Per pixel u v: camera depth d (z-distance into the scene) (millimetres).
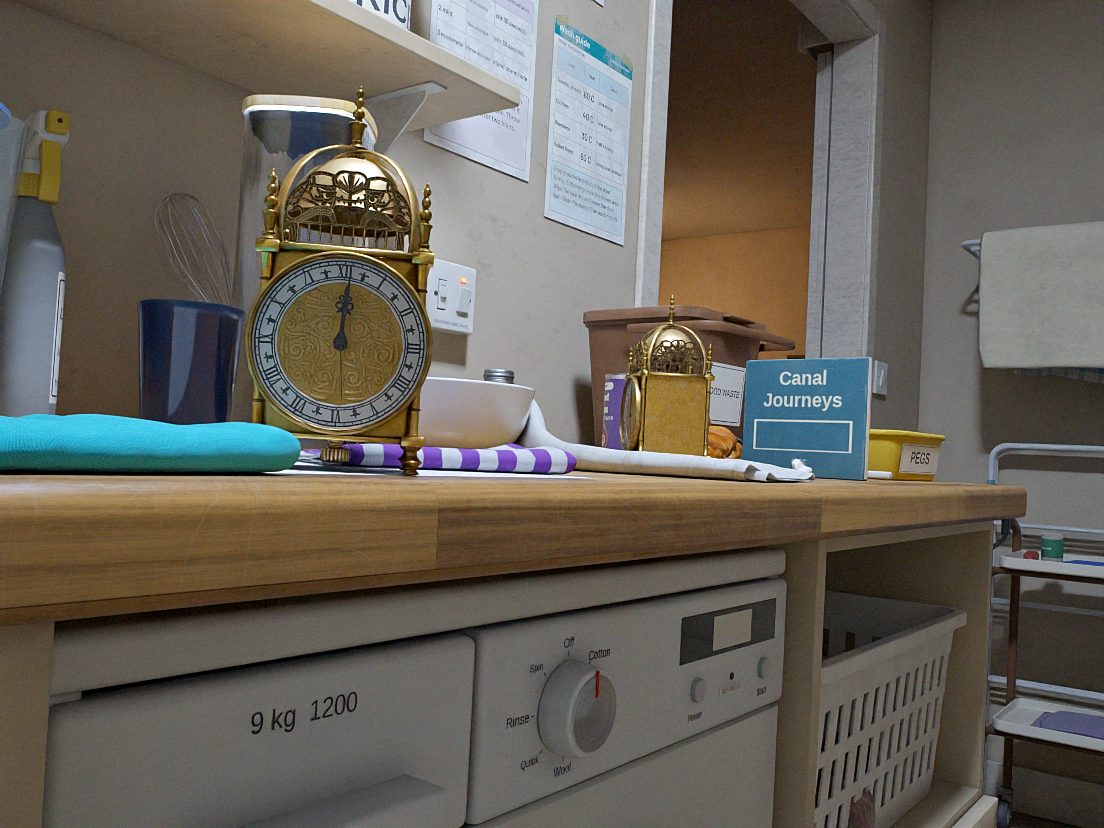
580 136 1461
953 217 2810
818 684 789
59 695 324
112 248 886
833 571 1363
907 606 1269
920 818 1115
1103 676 2504
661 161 1627
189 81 945
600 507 464
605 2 1511
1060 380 2611
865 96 2469
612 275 1541
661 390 952
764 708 763
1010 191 2719
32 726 272
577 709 514
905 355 2725
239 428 339
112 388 889
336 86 973
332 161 437
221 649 367
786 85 3794
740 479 651
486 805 488
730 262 6334
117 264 891
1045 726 2223
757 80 3761
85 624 335
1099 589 2523
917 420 2826
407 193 427
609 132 1523
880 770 1026
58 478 266
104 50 876
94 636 328
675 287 6577
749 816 741
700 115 4183
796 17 3206
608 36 1519
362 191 424
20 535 251
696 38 3413
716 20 3263
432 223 1217
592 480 500
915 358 2799
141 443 293
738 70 3674
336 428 410
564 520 441
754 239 6239
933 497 902
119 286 893
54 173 737
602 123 1507
